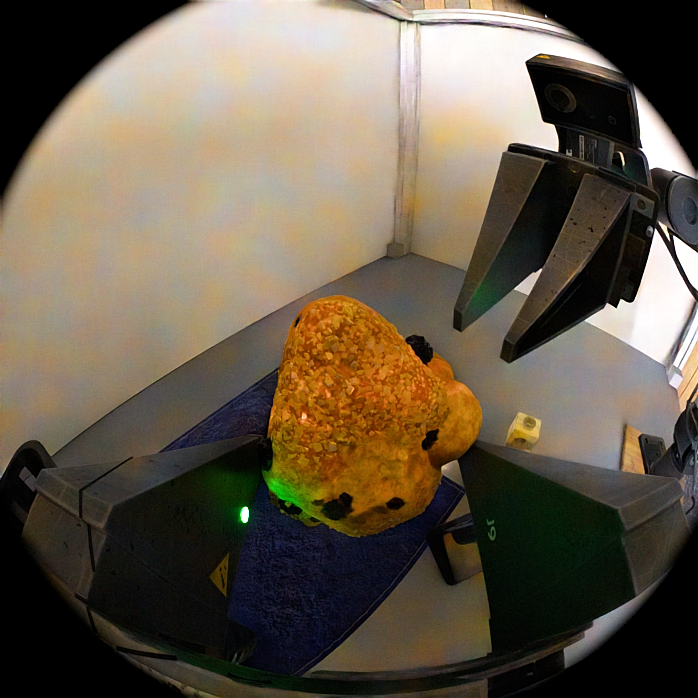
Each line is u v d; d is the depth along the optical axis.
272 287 0.626
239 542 0.086
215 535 0.070
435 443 0.101
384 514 0.106
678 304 0.430
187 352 0.522
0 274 0.180
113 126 0.238
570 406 0.443
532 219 0.126
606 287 0.118
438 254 0.873
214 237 0.471
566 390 0.472
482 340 0.585
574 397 0.458
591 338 0.598
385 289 0.737
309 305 0.095
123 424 0.405
